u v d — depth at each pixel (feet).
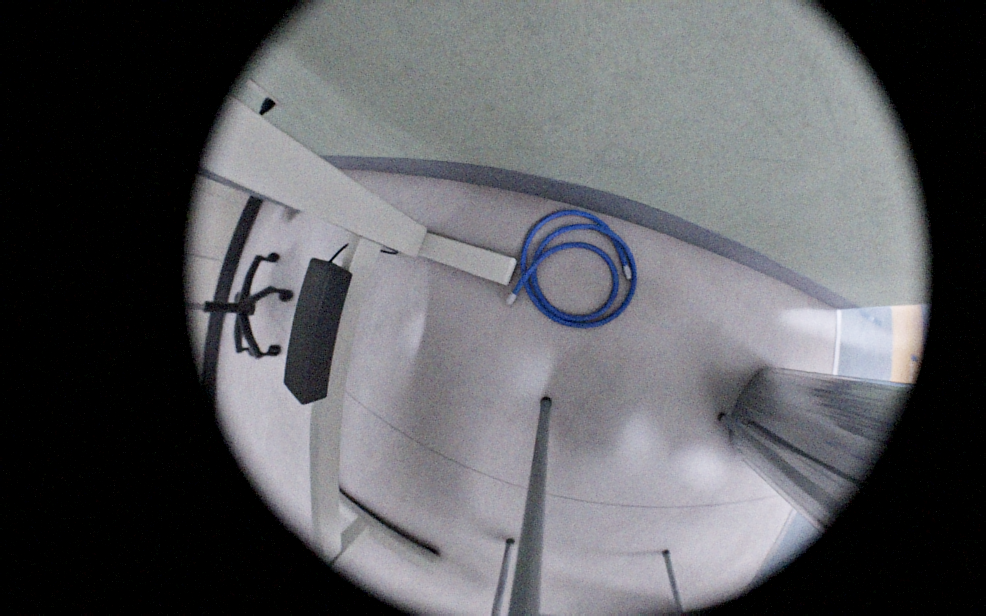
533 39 0.501
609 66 0.550
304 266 1.683
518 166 1.398
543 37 0.489
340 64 0.549
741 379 1.387
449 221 1.739
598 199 1.527
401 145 1.347
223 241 1.377
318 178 0.578
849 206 0.508
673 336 1.504
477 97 0.821
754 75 0.362
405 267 1.654
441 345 1.509
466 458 1.290
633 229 1.698
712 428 1.302
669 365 1.454
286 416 1.235
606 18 0.384
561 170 1.321
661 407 1.378
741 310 1.527
